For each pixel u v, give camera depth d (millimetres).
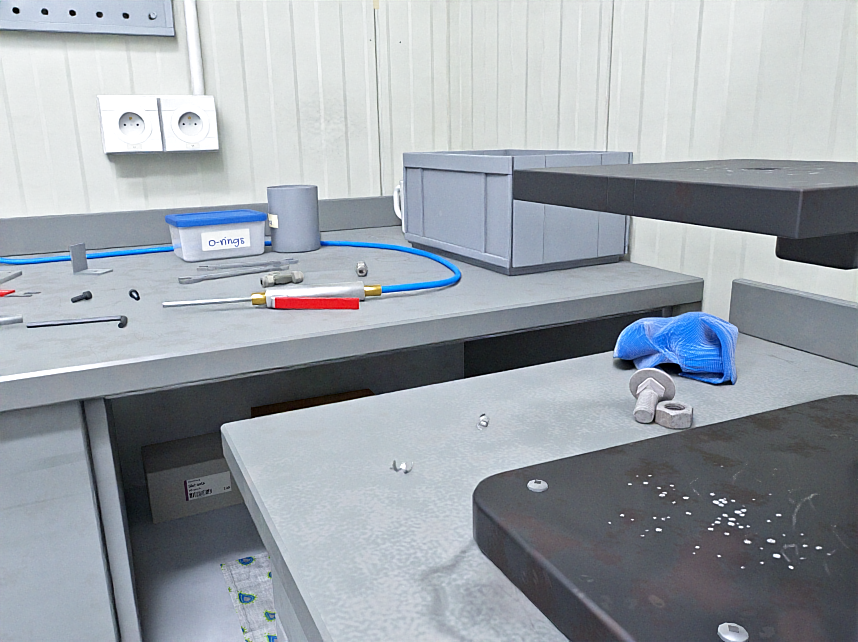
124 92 1154
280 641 632
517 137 1198
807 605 301
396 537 412
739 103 789
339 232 1326
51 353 608
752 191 237
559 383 657
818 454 440
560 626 327
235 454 527
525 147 1180
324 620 342
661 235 924
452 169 970
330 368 1316
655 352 659
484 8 1238
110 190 1178
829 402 522
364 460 509
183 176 1224
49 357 597
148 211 1194
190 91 1198
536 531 361
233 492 1133
